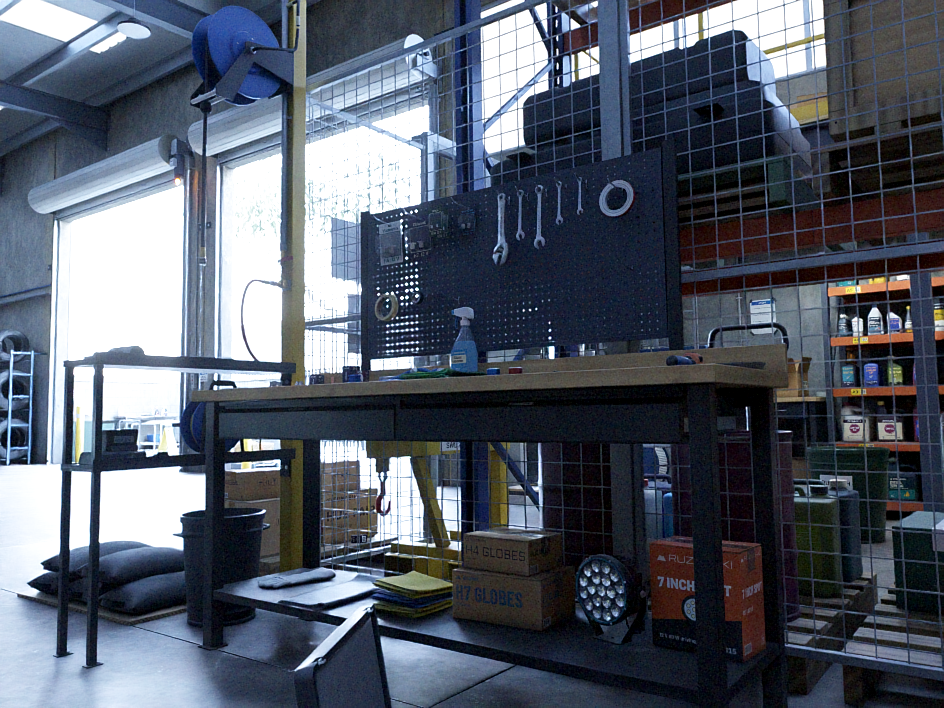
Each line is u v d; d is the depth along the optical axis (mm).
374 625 1877
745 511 2389
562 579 2231
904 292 5967
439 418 2118
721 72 2342
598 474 2688
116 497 7954
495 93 8703
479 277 2707
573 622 2201
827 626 2382
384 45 8958
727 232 2530
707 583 1645
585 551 2673
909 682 2241
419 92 9161
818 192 2211
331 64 10249
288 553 3213
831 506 2722
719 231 2546
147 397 21008
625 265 2313
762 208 2826
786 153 2495
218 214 11447
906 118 2156
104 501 7578
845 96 2131
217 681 2335
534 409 1936
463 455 3117
